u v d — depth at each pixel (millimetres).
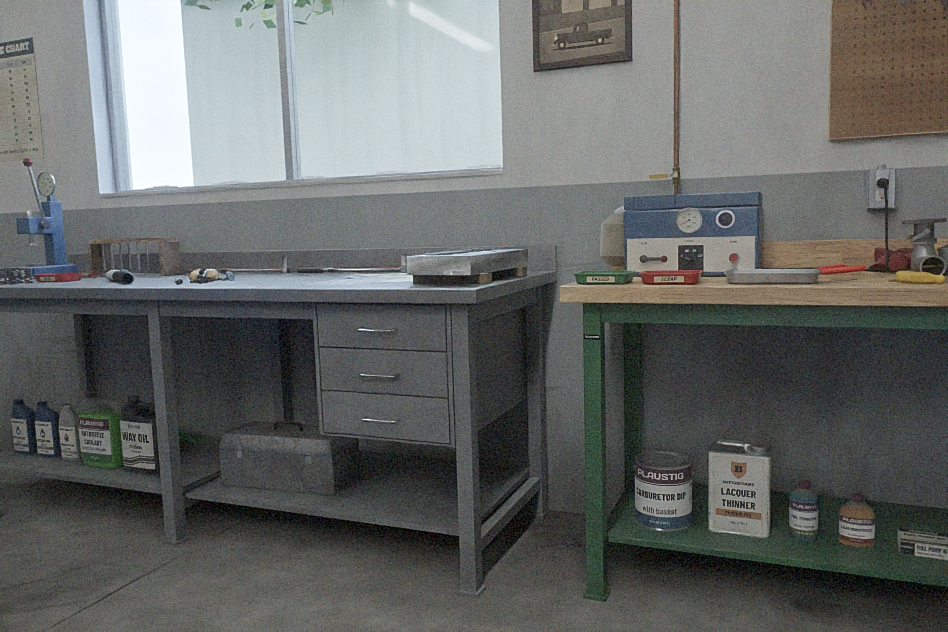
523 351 2723
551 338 2779
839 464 2454
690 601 2146
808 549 2066
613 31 2556
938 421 2332
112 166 3608
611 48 2565
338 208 3059
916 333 2326
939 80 2206
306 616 2128
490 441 2923
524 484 2708
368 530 2720
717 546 2102
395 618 2102
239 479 2709
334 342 2297
